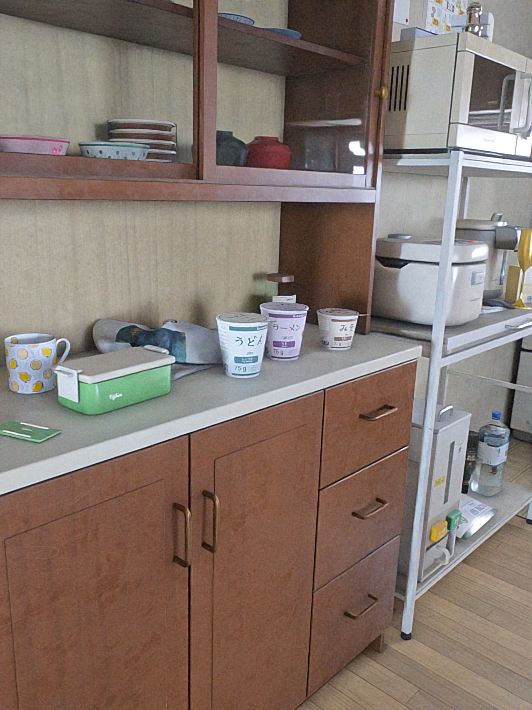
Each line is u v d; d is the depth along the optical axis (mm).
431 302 1598
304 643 1357
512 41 2450
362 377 1313
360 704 1518
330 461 1288
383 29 1368
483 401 2962
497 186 2611
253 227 1602
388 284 1661
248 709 1249
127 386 986
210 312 1552
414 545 1669
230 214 1535
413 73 1480
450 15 2091
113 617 939
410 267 1610
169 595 1020
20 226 1161
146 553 962
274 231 1662
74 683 910
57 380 986
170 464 963
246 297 1634
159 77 1313
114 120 1172
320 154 1545
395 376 1412
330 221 1558
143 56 1275
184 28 1125
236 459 1071
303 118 1561
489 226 2057
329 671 1464
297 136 1583
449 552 1889
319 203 1572
